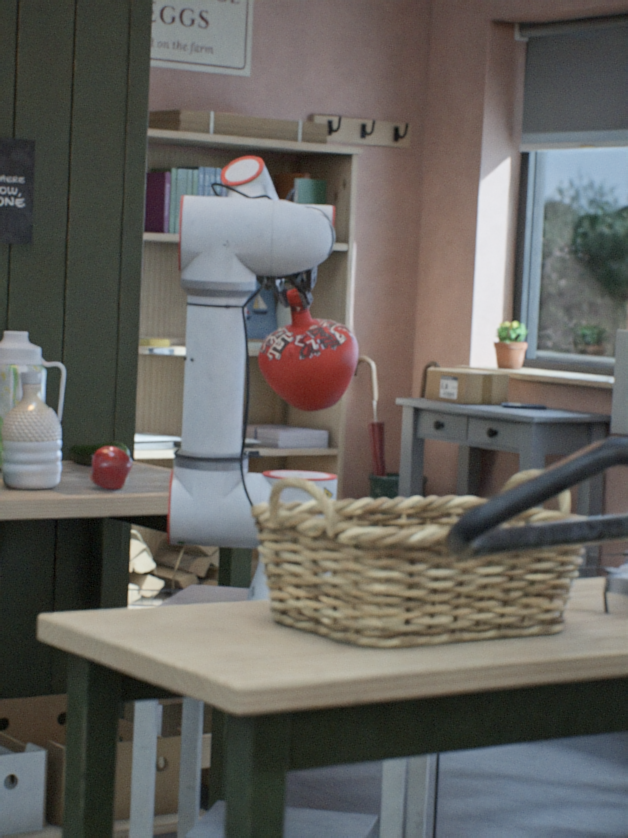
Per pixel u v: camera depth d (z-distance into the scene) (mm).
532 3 7121
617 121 7000
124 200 4038
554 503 7037
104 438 4058
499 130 7388
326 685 1996
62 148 3950
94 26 3966
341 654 2122
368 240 7518
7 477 3482
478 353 7423
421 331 7647
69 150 3967
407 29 7535
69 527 4031
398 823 3016
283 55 7237
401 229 7600
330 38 7344
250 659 2072
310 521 2196
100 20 3972
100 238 4014
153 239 6612
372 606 2379
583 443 6763
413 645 2179
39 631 2276
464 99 7432
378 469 7485
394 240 7586
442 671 2078
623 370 6638
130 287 4062
